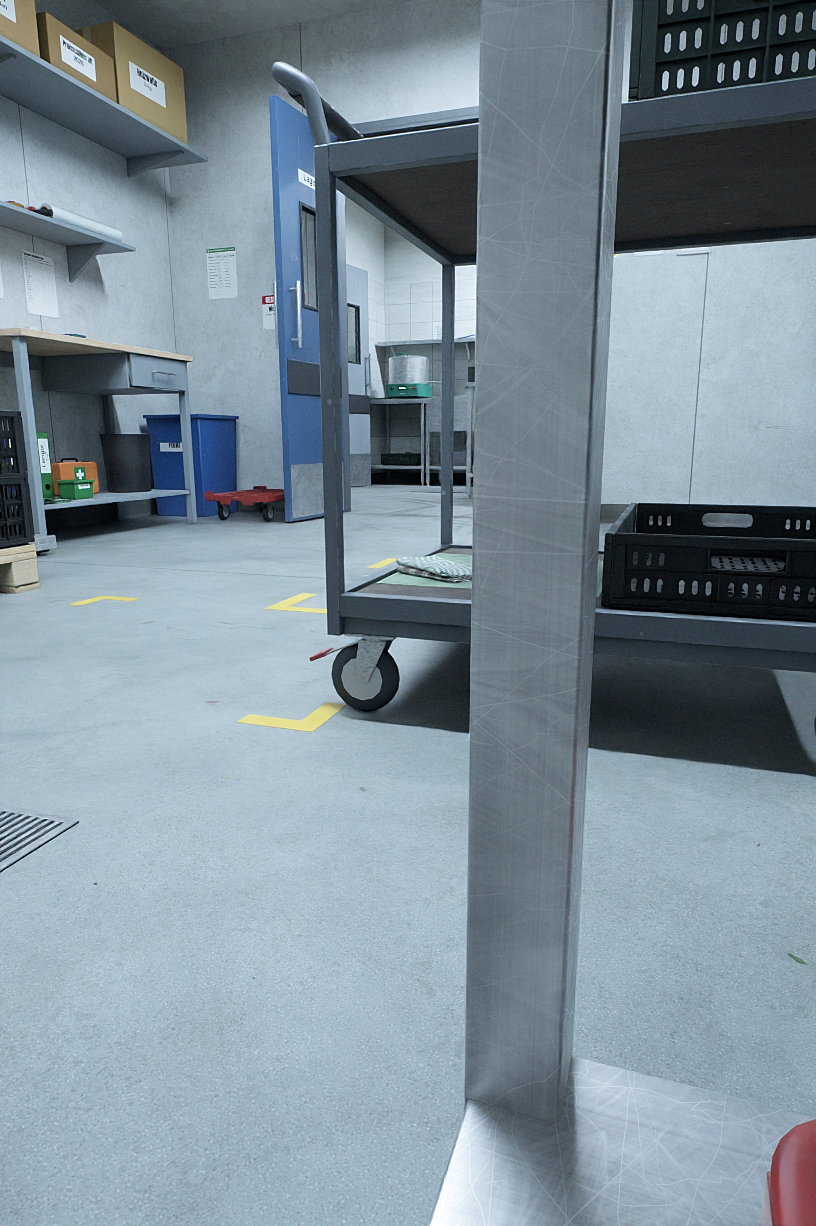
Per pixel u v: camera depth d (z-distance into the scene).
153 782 1.078
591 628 0.289
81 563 3.002
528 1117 0.311
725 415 4.125
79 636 1.883
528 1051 0.305
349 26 4.335
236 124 4.666
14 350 3.206
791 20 0.953
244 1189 0.492
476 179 1.221
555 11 0.227
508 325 0.250
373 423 8.358
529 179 0.238
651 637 1.120
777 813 0.983
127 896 0.809
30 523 2.445
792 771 1.107
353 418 7.586
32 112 3.861
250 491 4.827
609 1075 0.331
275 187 4.016
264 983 0.679
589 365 0.244
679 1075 0.579
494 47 0.234
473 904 0.299
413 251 8.199
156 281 4.837
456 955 0.715
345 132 1.363
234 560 3.065
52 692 1.465
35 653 1.734
